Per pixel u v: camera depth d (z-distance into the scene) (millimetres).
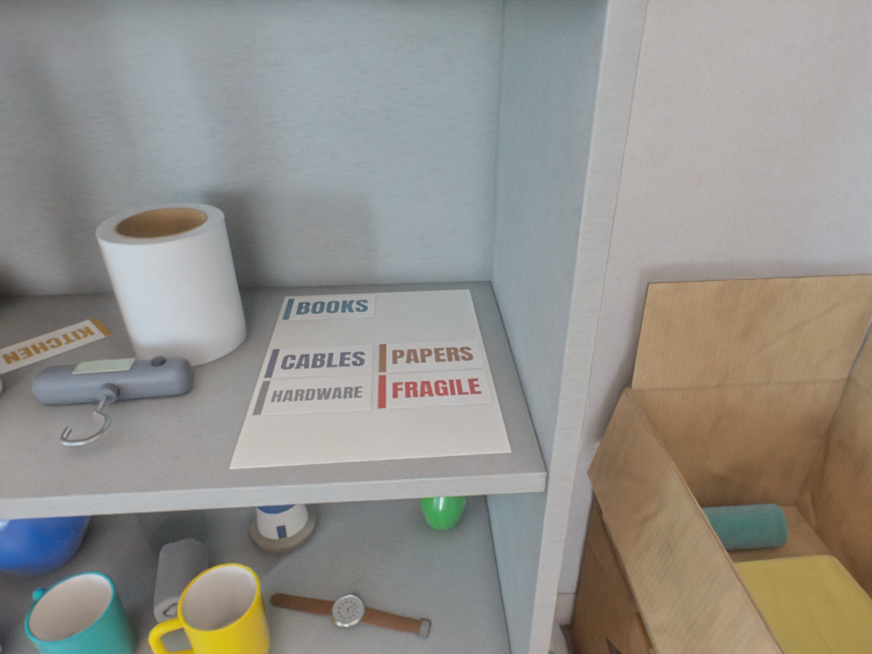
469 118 621
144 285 514
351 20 567
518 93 504
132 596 723
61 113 594
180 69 580
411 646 667
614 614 846
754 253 759
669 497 640
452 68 595
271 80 590
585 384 394
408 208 667
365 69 590
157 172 630
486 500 854
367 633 681
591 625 969
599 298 361
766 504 852
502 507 692
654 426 810
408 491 441
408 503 848
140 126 605
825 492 848
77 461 454
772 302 728
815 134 684
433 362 564
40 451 464
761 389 791
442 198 664
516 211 533
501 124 600
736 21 617
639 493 702
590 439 908
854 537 797
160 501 431
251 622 608
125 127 605
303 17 564
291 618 697
